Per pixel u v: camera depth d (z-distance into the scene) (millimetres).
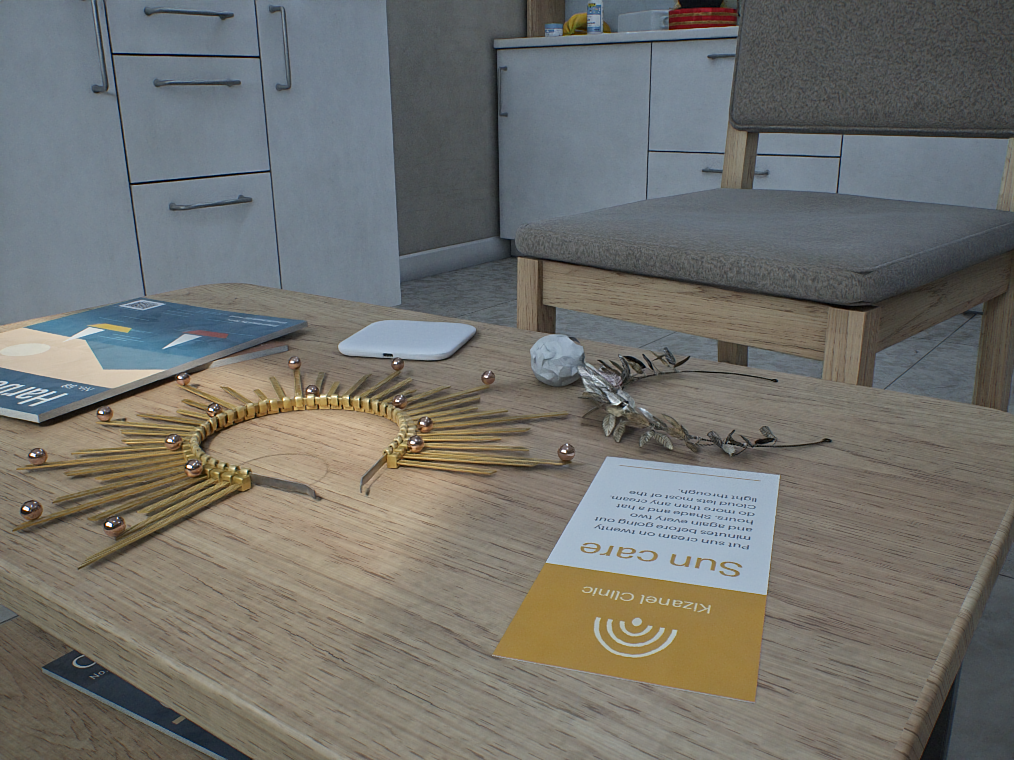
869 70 1189
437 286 3084
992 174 2437
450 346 752
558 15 3535
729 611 382
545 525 461
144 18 1755
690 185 2982
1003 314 1145
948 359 2188
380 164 2301
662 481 509
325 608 389
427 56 3073
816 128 1255
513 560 427
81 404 627
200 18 1846
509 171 3419
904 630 368
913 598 391
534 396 654
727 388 665
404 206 3115
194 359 716
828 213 1105
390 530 458
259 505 488
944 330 2445
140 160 1800
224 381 698
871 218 995
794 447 555
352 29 2155
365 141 2249
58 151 1673
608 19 3459
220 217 1965
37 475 530
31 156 1637
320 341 806
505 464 527
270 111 2017
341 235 2243
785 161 2770
